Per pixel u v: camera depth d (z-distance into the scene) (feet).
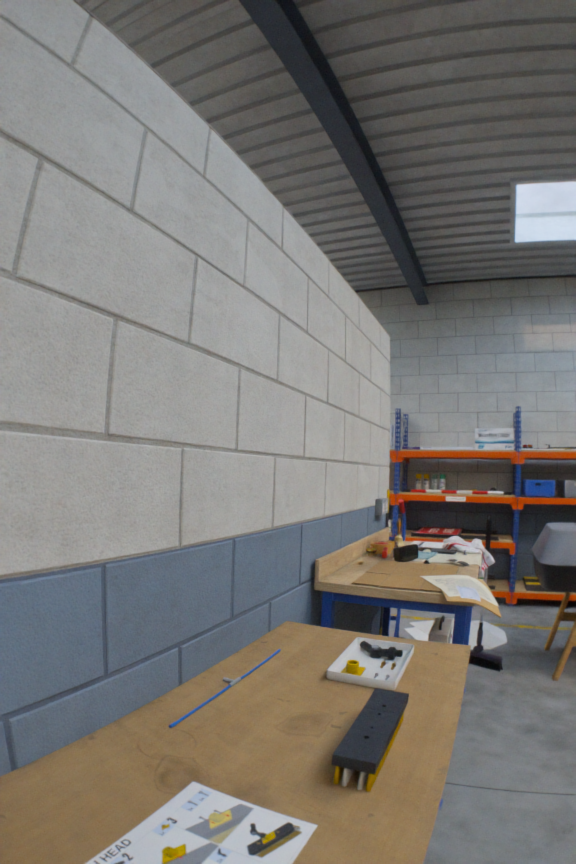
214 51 6.544
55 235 2.145
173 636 3.071
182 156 3.087
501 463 15.364
